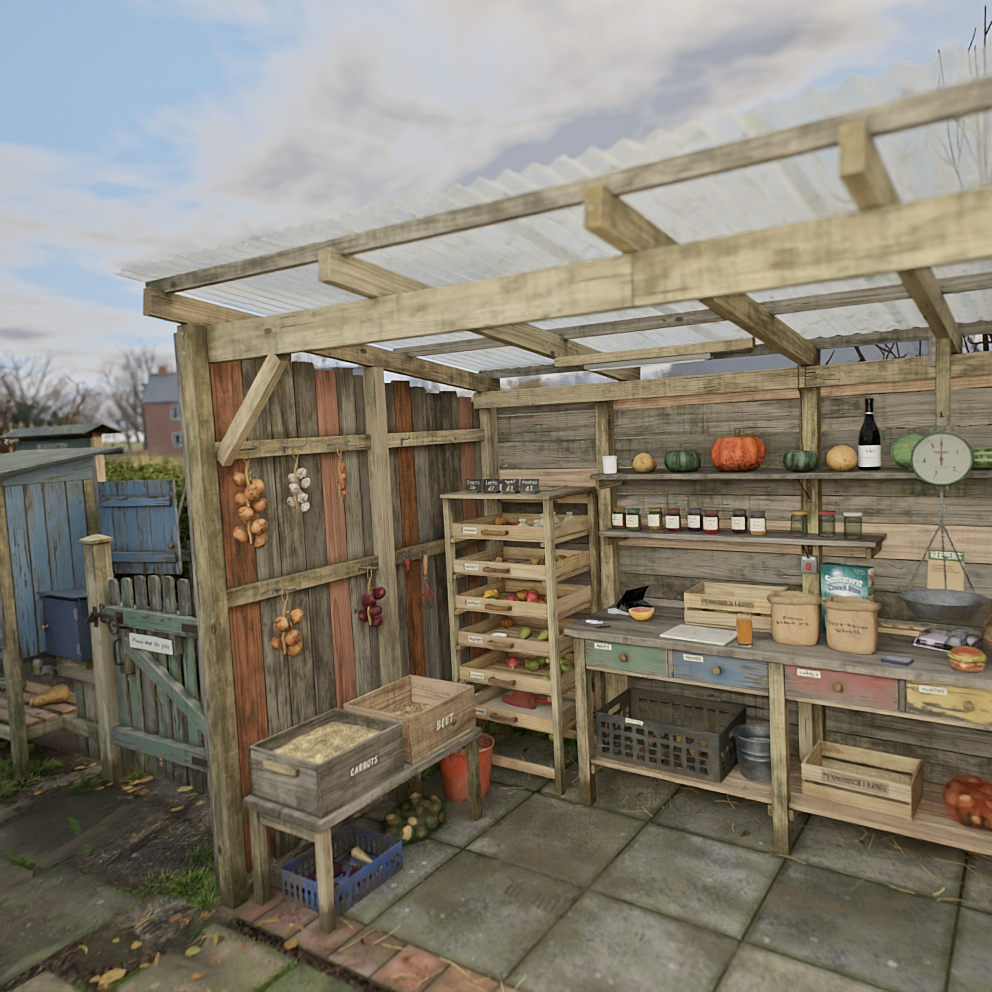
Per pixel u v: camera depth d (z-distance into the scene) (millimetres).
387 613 3851
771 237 1842
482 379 4508
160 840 3708
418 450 4143
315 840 2934
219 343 2969
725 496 3905
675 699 3995
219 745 3083
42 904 3258
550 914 2997
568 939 2854
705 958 2728
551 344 3402
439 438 4228
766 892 3083
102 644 4314
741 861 3293
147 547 4731
